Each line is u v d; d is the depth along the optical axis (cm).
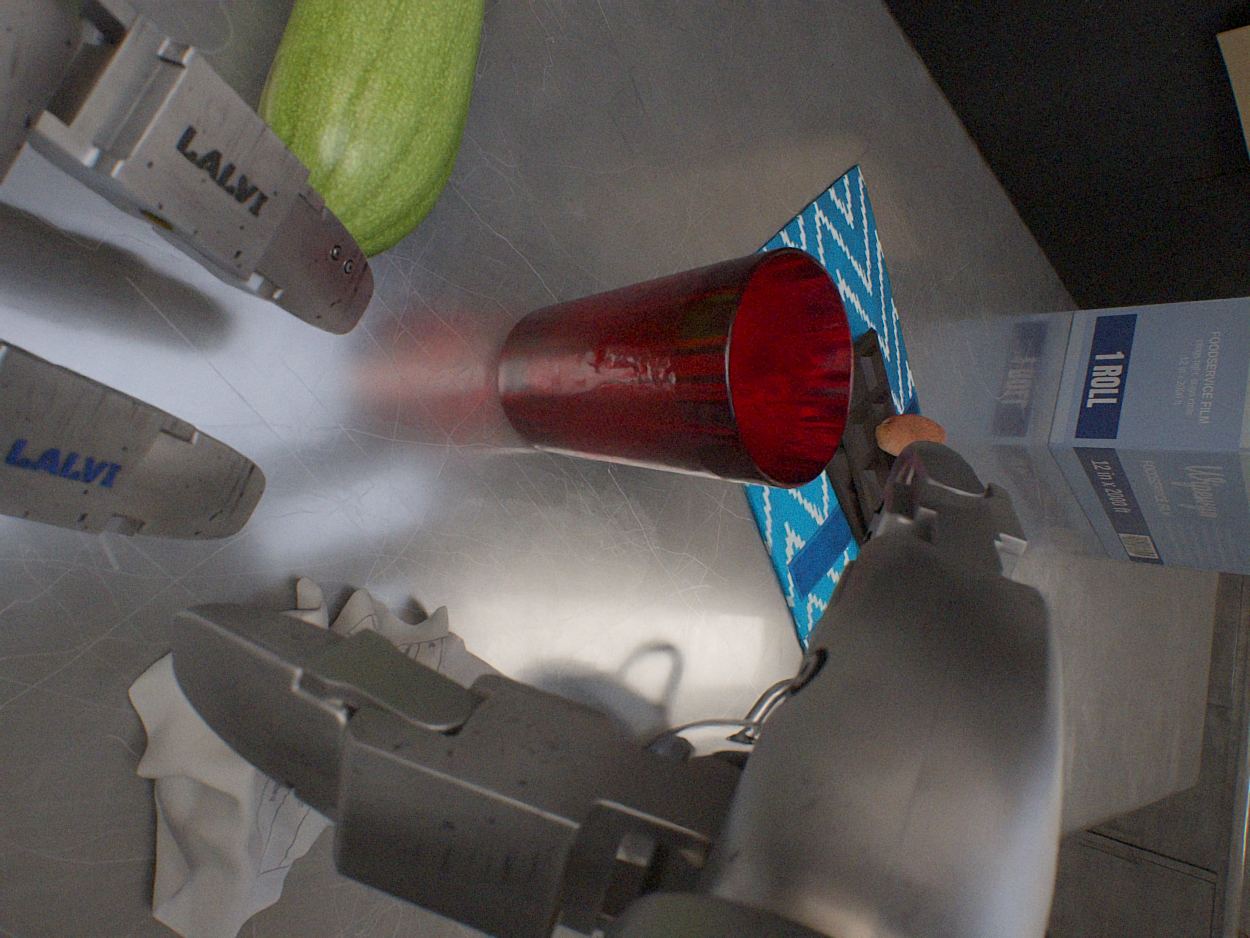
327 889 25.3
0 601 18.8
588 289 32.2
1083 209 81.8
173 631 13.2
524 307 29.9
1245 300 73.7
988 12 59.3
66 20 10.5
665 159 35.2
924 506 16.0
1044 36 60.5
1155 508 84.6
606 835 10.8
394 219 20.9
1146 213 80.2
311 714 11.6
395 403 26.1
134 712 21.0
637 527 35.2
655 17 34.2
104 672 20.4
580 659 33.0
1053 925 302.7
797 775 9.6
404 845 11.0
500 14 28.3
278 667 11.8
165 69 12.8
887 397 47.1
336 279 18.3
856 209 47.3
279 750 12.1
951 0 59.0
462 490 28.3
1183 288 93.3
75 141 12.2
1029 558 77.3
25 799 19.3
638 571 35.4
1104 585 101.1
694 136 36.6
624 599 34.8
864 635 11.1
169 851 20.8
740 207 39.5
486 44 28.0
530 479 30.5
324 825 23.5
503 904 10.9
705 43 36.8
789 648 45.3
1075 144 72.0
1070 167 75.5
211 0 21.4
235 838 20.3
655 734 36.9
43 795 19.6
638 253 34.3
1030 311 73.4
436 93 20.7
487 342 28.7
